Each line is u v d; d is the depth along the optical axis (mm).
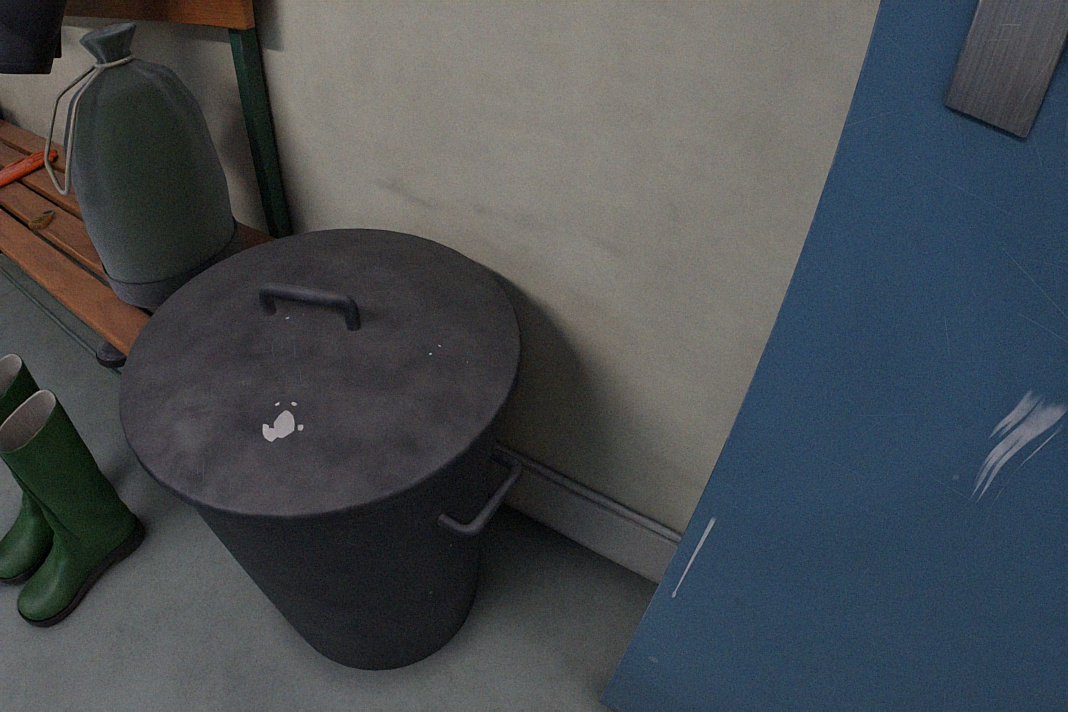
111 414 1269
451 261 748
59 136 1424
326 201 946
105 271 856
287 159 937
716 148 571
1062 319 246
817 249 315
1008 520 322
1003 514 322
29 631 886
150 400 564
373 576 645
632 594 1034
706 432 800
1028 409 281
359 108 790
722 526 490
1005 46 199
